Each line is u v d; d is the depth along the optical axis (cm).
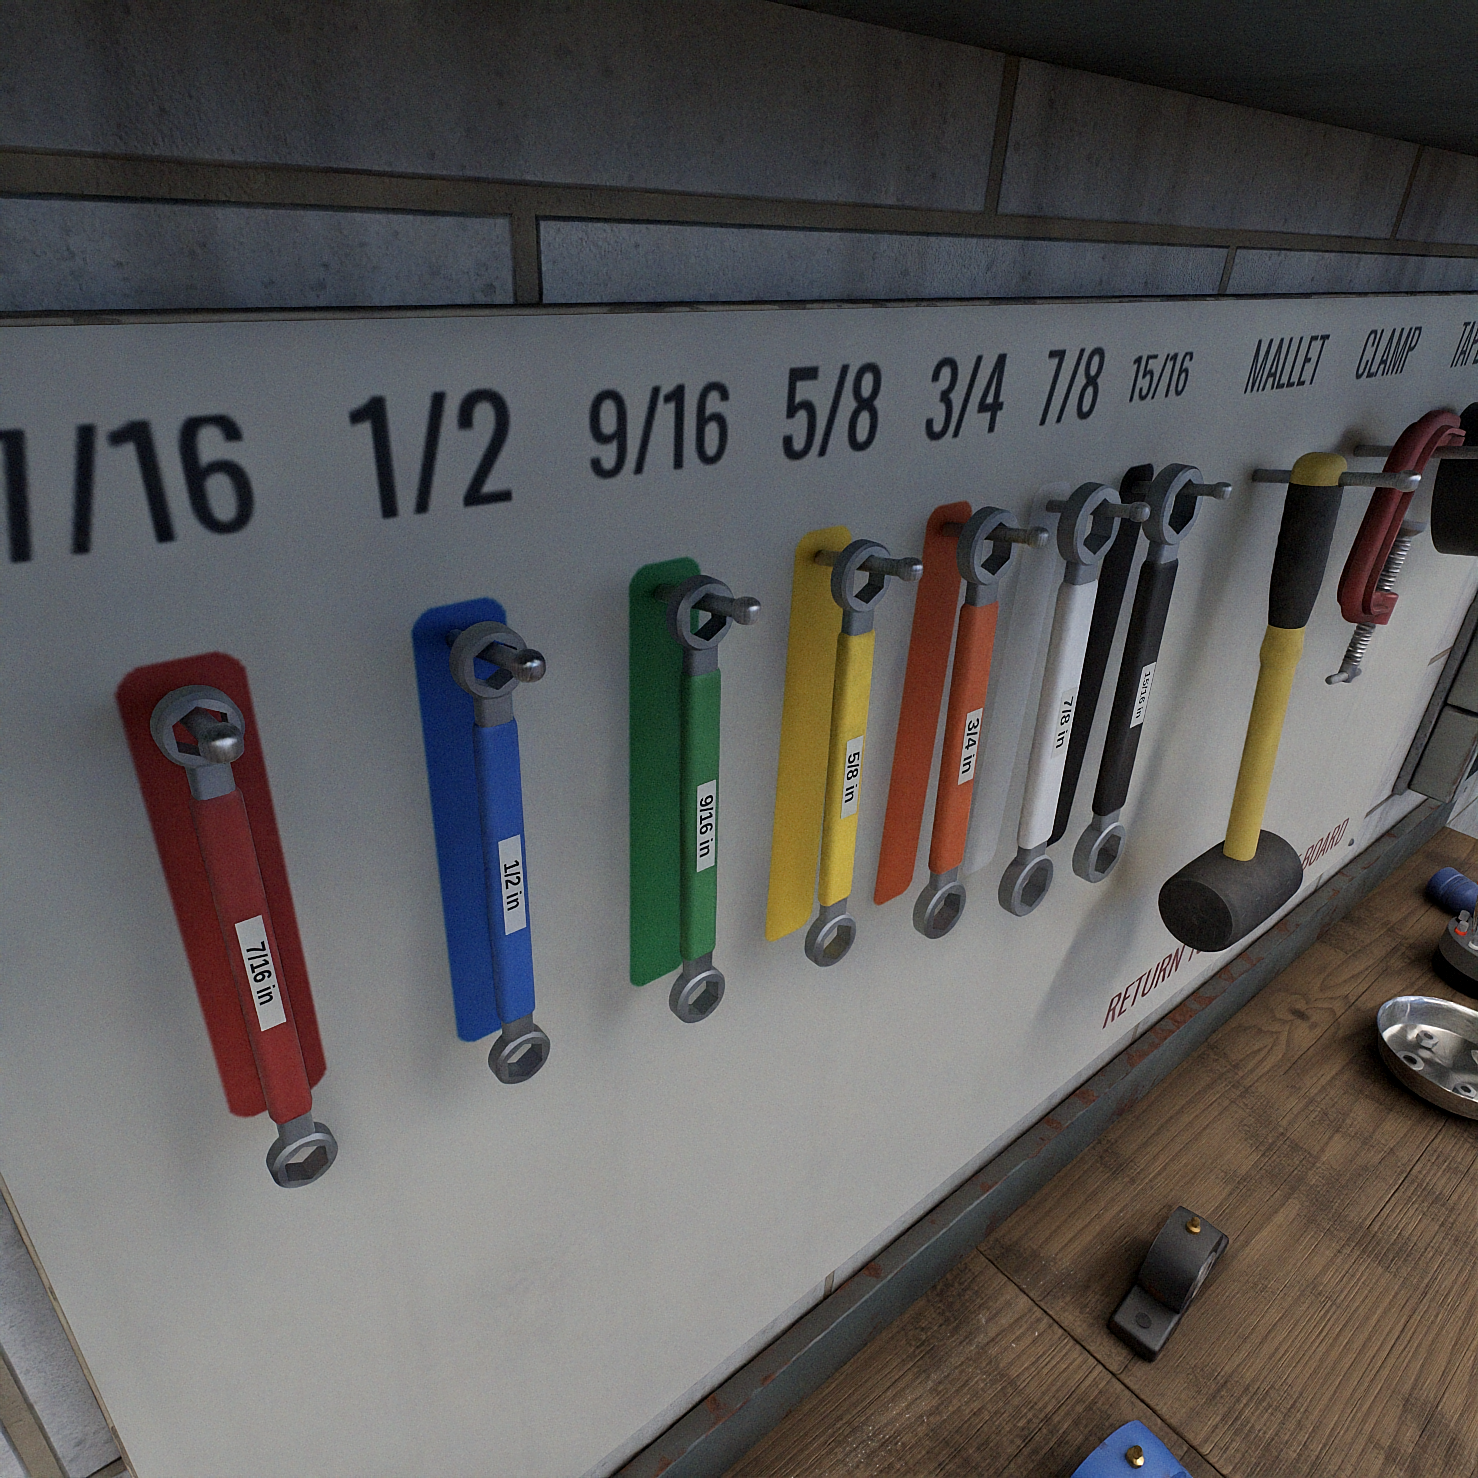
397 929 32.1
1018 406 42.2
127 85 20.8
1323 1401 72.3
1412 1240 84.3
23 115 20.0
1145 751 65.5
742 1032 47.7
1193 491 48.5
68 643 22.9
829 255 34.4
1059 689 48.0
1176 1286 74.5
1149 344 46.7
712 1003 39.6
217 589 24.5
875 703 44.0
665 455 31.5
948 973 59.6
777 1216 57.8
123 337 21.3
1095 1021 80.8
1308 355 57.9
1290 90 40.3
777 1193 56.7
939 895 47.7
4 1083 25.9
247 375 23.1
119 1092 28.1
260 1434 37.3
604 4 26.3
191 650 24.7
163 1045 28.4
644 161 28.7
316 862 29.3
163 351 21.8
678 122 28.9
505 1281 43.4
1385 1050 100.1
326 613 26.5
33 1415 32.2
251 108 22.3
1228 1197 87.2
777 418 33.9
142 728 24.7
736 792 40.3
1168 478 48.2
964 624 41.7
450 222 26.0
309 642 26.5
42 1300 30.8
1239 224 50.2
